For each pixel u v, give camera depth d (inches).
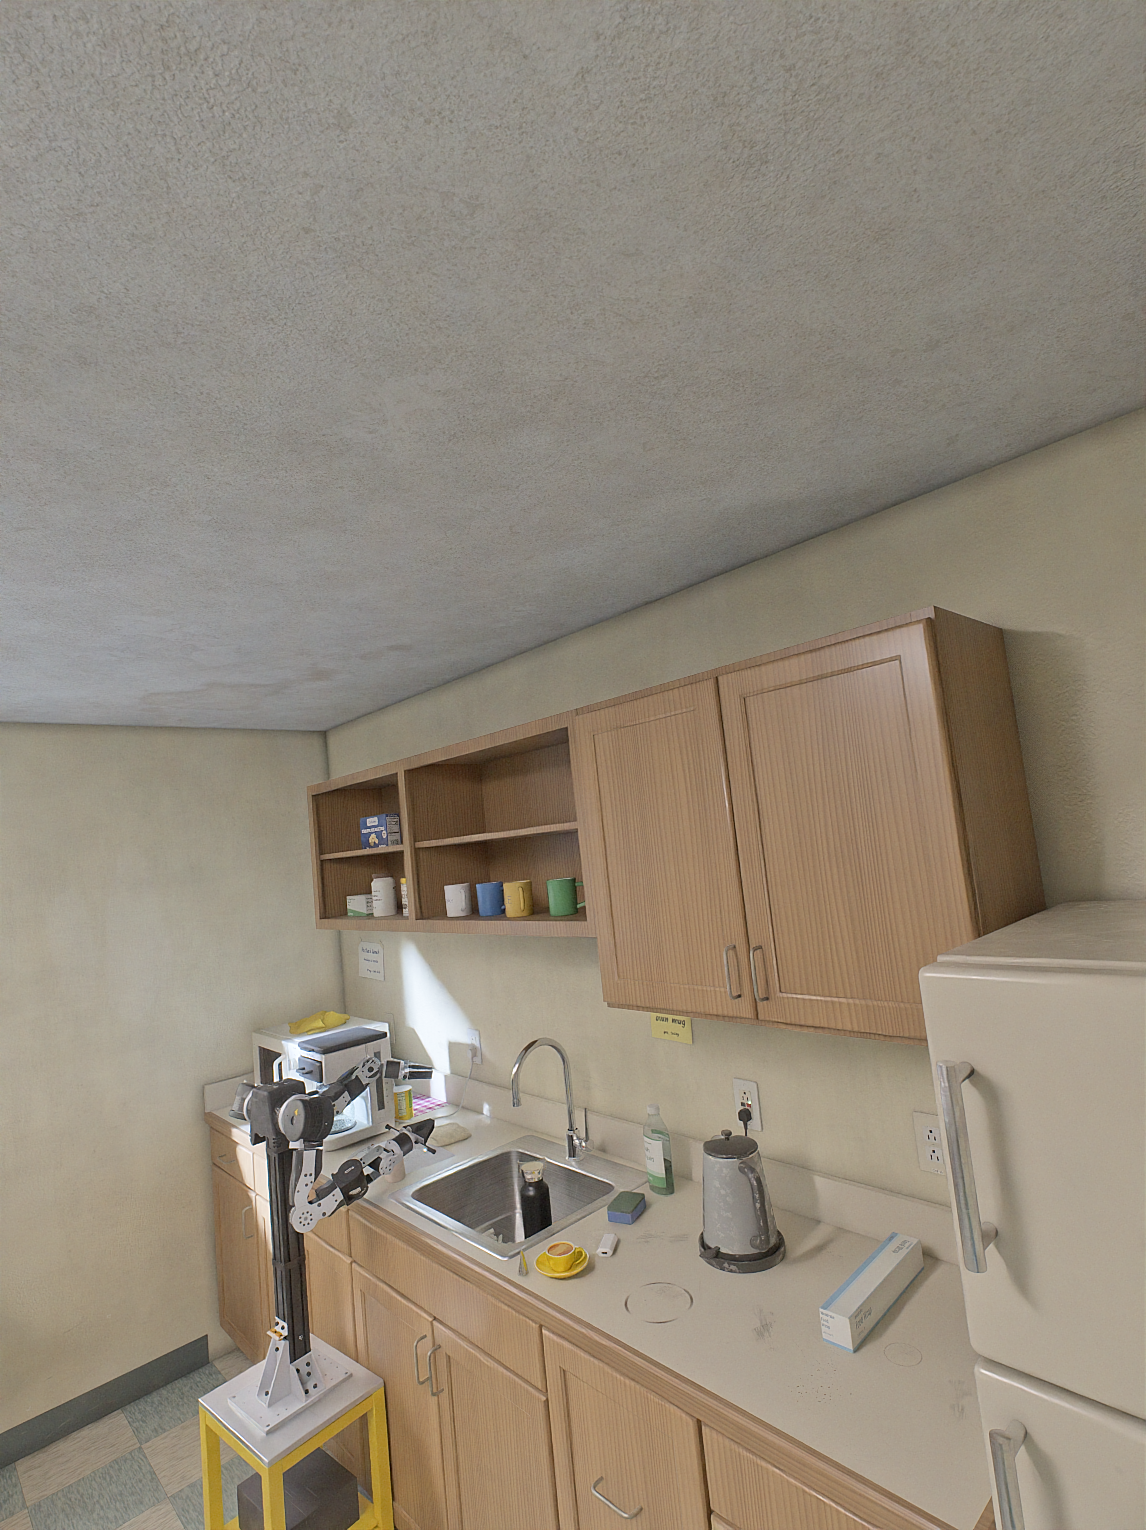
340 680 103.42
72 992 109.04
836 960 53.20
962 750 48.67
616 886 68.63
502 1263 66.07
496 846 102.63
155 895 117.91
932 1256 60.63
